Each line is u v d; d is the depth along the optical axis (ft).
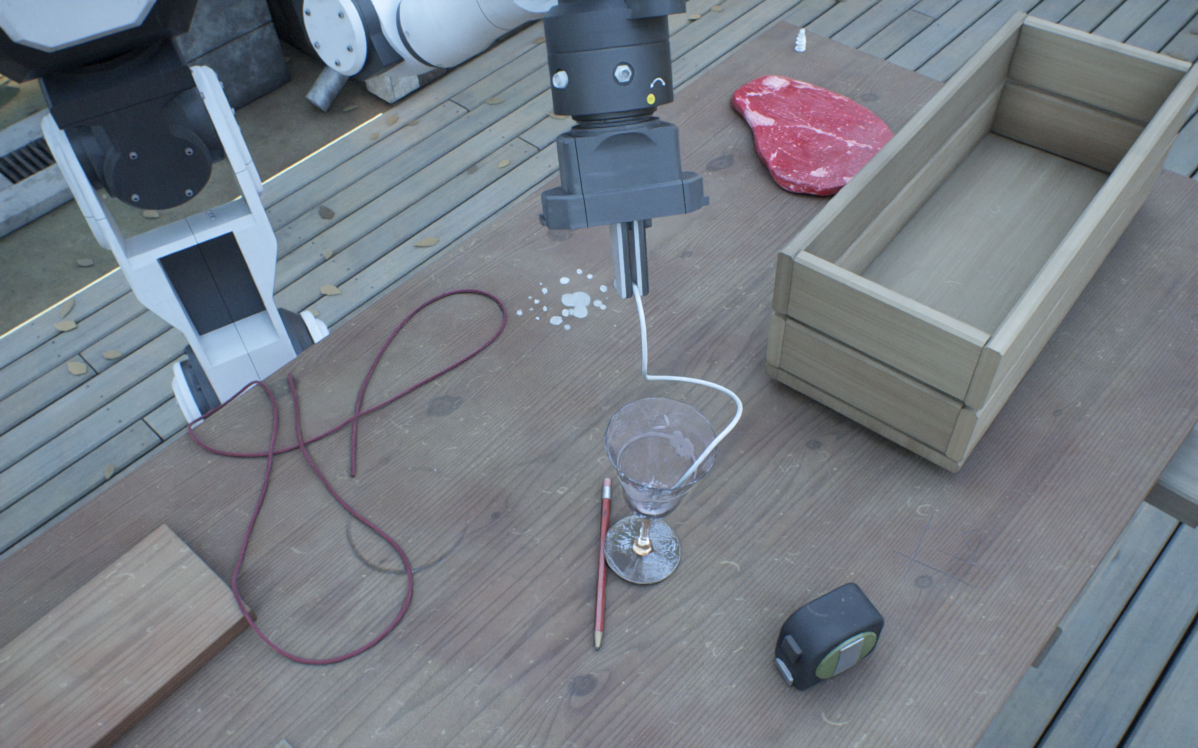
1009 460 3.048
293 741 2.601
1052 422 3.133
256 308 3.870
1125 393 3.191
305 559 2.966
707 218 3.883
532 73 9.293
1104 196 2.931
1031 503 2.942
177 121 3.207
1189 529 5.710
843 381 3.034
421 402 3.346
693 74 9.145
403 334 3.563
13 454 6.613
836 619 2.495
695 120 4.317
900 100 4.323
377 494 3.107
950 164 3.712
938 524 2.914
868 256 3.419
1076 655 5.259
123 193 3.224
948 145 3.571
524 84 9.178
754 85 4.368
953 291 3.393
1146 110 3.503
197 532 3.053
